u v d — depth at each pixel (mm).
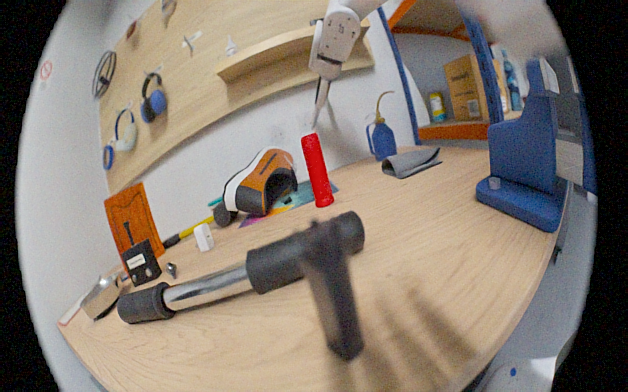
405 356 72
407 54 623
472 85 345
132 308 138
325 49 381
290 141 679
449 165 291
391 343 83
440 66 633
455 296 84
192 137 647
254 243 297
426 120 686
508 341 374
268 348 108
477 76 321
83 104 389
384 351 80
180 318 156
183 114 595
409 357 70
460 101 424
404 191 269
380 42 611
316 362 90
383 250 164
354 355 83
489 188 135
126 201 353
